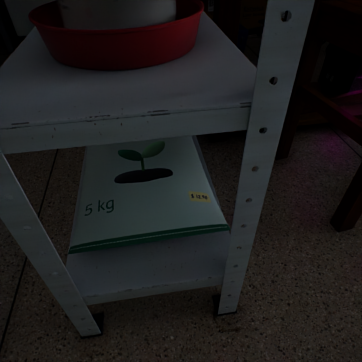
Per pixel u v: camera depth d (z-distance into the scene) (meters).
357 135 0.614
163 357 0.515
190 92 0.279
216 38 0.407
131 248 0.513
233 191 0.829
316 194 0.813
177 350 0.523
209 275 0.471
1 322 0.566
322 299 0.589
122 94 0.279
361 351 0.517
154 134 0.269
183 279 0.466
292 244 0.690
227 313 0.566
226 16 0.745
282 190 0.828
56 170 0.915
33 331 0.553
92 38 0.292
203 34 0.422
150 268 0.482
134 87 0.290
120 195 0.500
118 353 0.522
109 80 0.304
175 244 0.517
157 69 0.325
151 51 0.314
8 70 0.331
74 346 0.532
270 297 0.594
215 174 0.886
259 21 1.895
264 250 0.679
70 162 0.944
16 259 0.673
